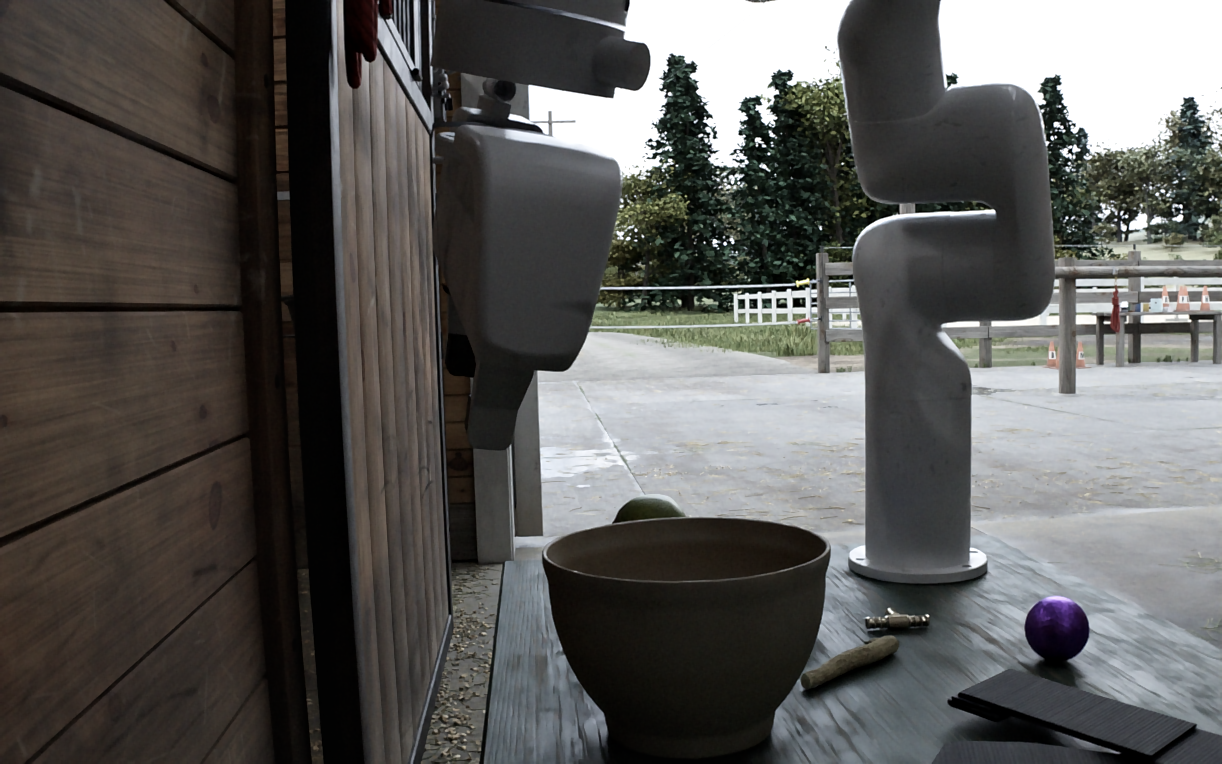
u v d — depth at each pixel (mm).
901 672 658
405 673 1618
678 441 6122
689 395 9274
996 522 3619
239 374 1052
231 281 1033
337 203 1151
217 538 955
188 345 893
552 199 335
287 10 1106
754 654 508
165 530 817
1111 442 5497
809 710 602
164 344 832
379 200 1522
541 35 371
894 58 785
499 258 333
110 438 714
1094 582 2790
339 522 1156
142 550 765
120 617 715
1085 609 771
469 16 374
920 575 862
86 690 649
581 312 345
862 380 10490
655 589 497
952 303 855
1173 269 8121
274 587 1101
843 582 882
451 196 454
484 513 3244
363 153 1385
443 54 386
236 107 1057
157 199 822
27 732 563
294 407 3186
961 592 835
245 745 1003
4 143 564
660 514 875
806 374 11608
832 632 747
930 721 577
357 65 1155
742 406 8131
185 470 873
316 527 1154
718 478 4766
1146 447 5265
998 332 11901
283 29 3096
